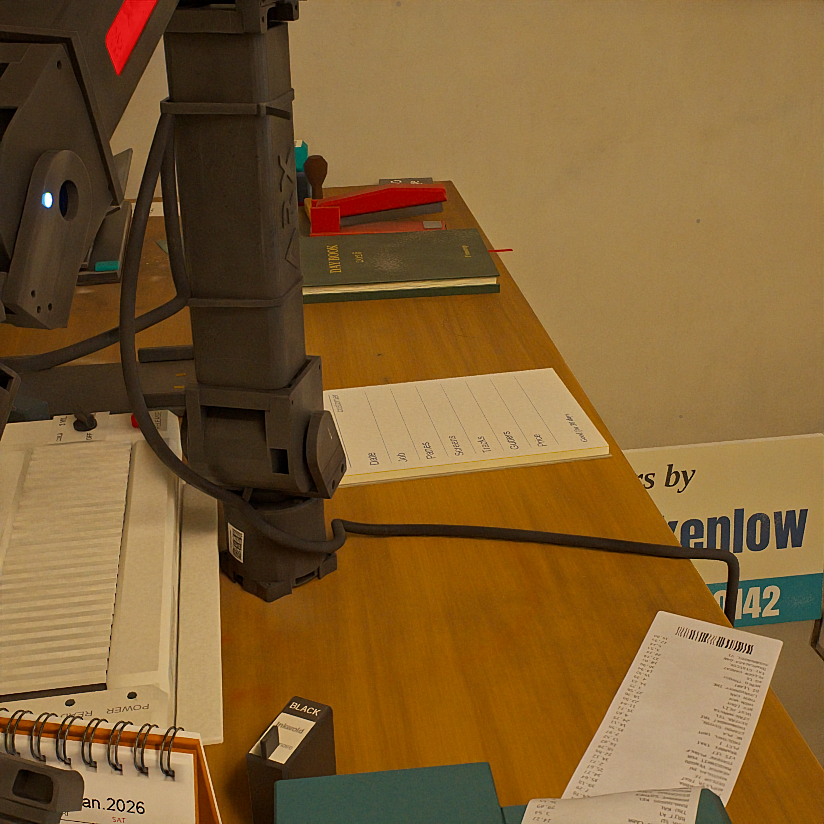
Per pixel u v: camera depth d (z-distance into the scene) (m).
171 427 0.785
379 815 0.496
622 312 1.702
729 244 1.679
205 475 0.676
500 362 1.027
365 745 0.608
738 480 1.830
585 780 0.583
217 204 0.610
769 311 1.734
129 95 0.442
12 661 0.566
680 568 0.743
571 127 1.574
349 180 1.564
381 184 1.472
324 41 1.484
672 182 1.627
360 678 0.655
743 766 0.590
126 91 0.439
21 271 0.360
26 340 1.091
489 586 0.730
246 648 0.681
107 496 0.706
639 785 0.579
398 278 1.164
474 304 1.149
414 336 1.081
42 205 0.367
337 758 0.600
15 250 0.362
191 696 0.599
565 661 0.665
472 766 0.520
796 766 0.589
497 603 0.714
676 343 1.736
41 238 0.368
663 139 1.599
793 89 1.594
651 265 1.676
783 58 1.574
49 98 0.379
